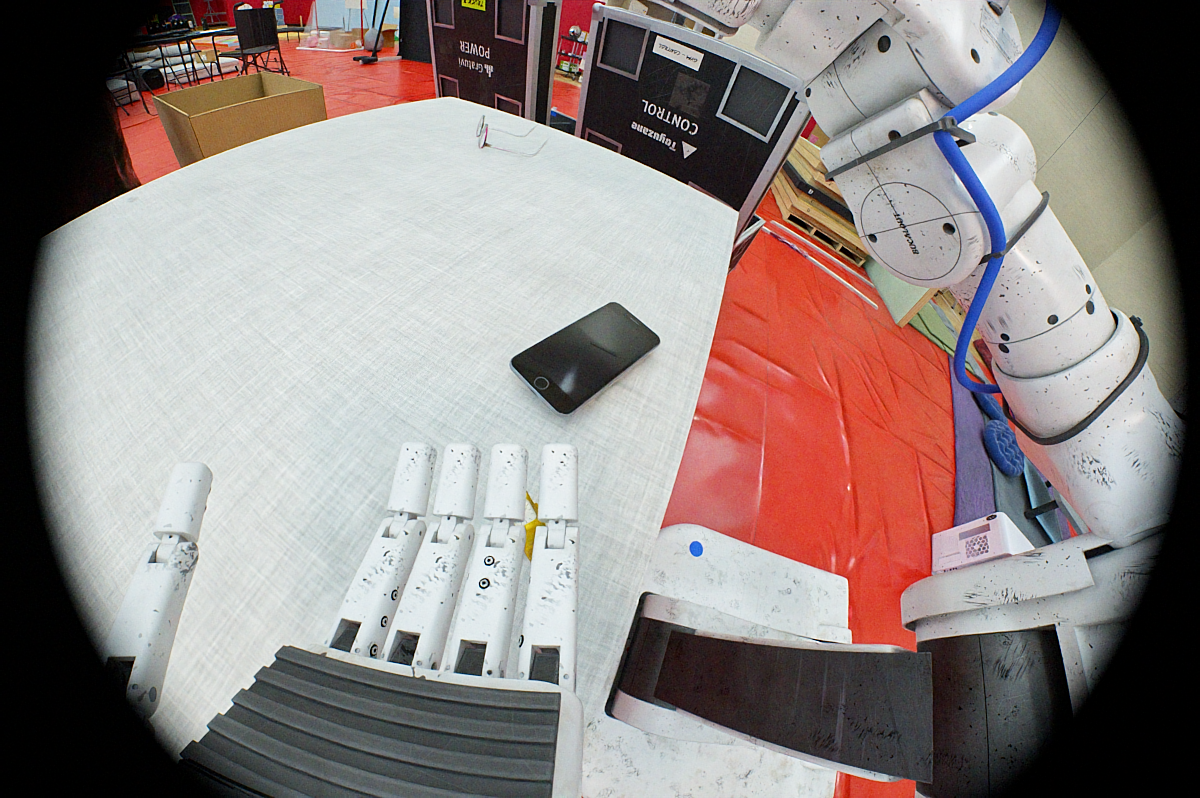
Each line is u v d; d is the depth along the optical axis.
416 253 0.314
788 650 0.261
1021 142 0.098
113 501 0.101
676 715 0.325
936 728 0.121
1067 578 0.097
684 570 0.524
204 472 0.079
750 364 1.541
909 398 1.951
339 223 0.308
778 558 0.584
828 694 0.201
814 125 6.043
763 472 1.174
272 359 0.199
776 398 1.453
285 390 0.191
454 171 0.446
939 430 1.861
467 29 0.961
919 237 0.138
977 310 0.127
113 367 0.137
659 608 0.440
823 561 1.006
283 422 0.179
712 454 1.157
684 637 0.379
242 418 0.168
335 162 0.385
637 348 0.296
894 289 2.908
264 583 0.124
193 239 0.229
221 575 0.115
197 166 0.297
